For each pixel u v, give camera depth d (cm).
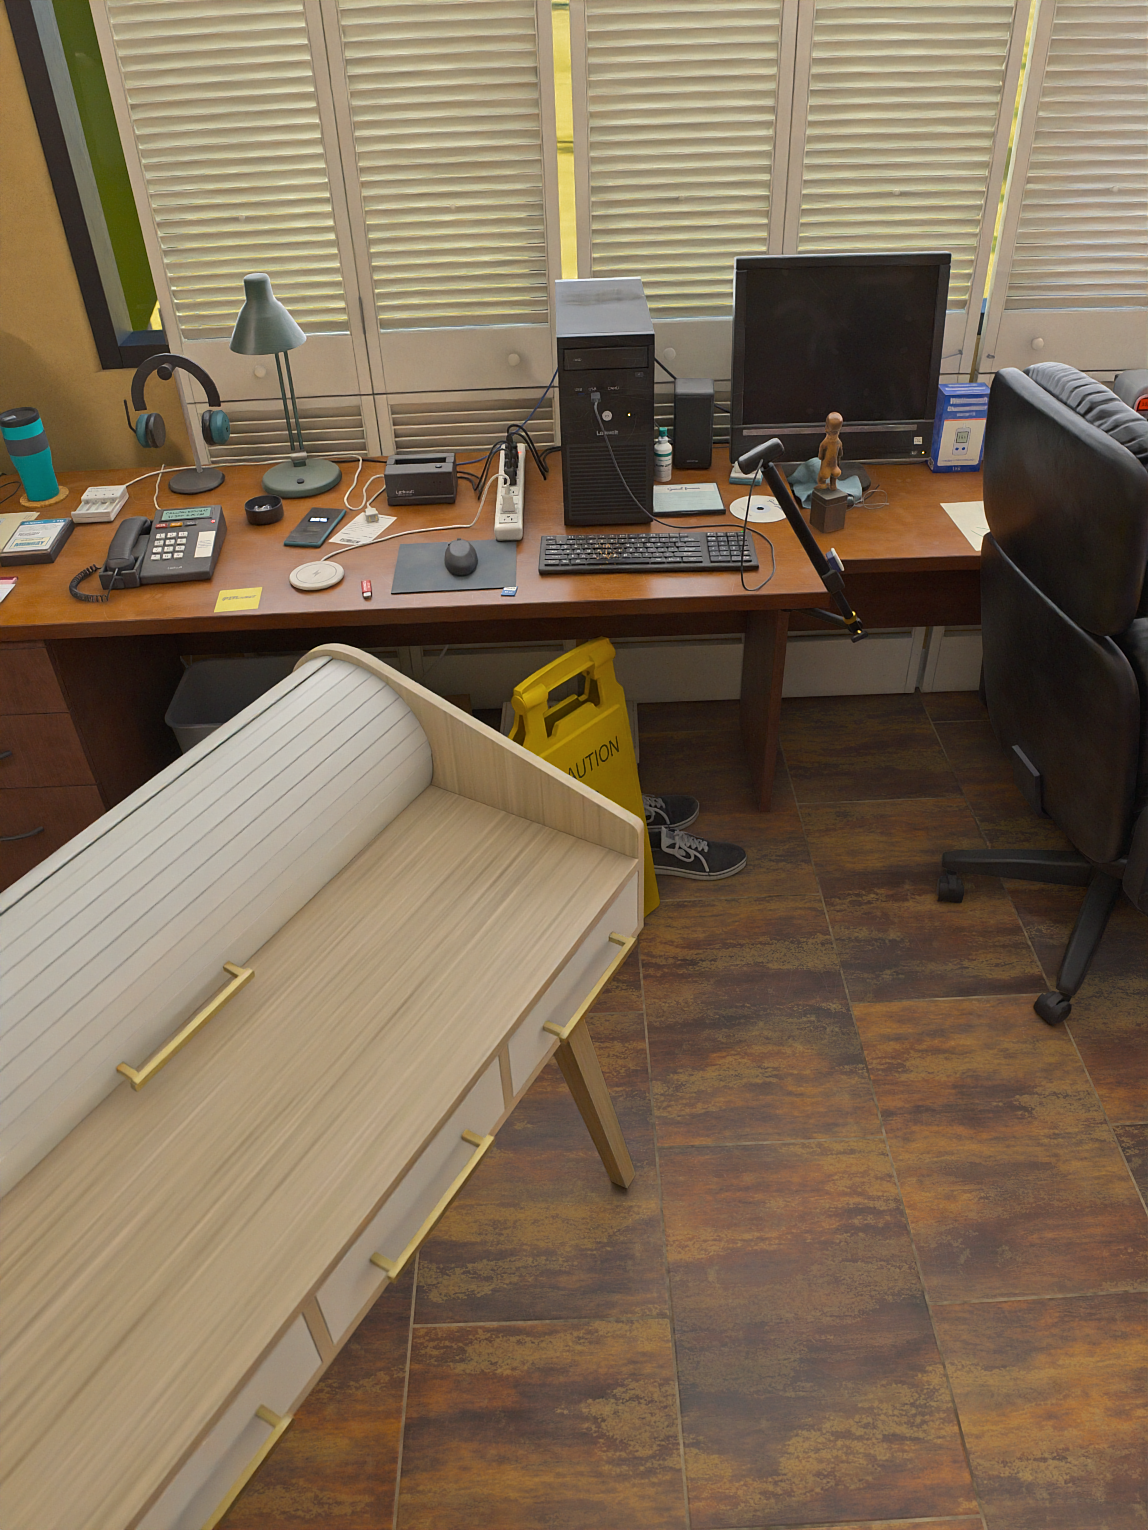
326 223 224.6
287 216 222.1
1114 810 180.4
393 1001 126.9
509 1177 191.3
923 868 247.0
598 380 199.3
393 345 238.3
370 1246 109.1
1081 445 155.1
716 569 201.8
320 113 210.5
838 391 227.8
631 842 142.9
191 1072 119.9
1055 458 162.2
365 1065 120.1
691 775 274.9
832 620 200.5
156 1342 97.1
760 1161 192.2
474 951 132.5
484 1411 161.3
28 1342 97.2
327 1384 164.8
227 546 216.0
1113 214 226.4
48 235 227.7
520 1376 165.1
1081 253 230.8
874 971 224.5
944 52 207.9
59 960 112.9
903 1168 190.1
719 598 195.7
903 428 231.0
